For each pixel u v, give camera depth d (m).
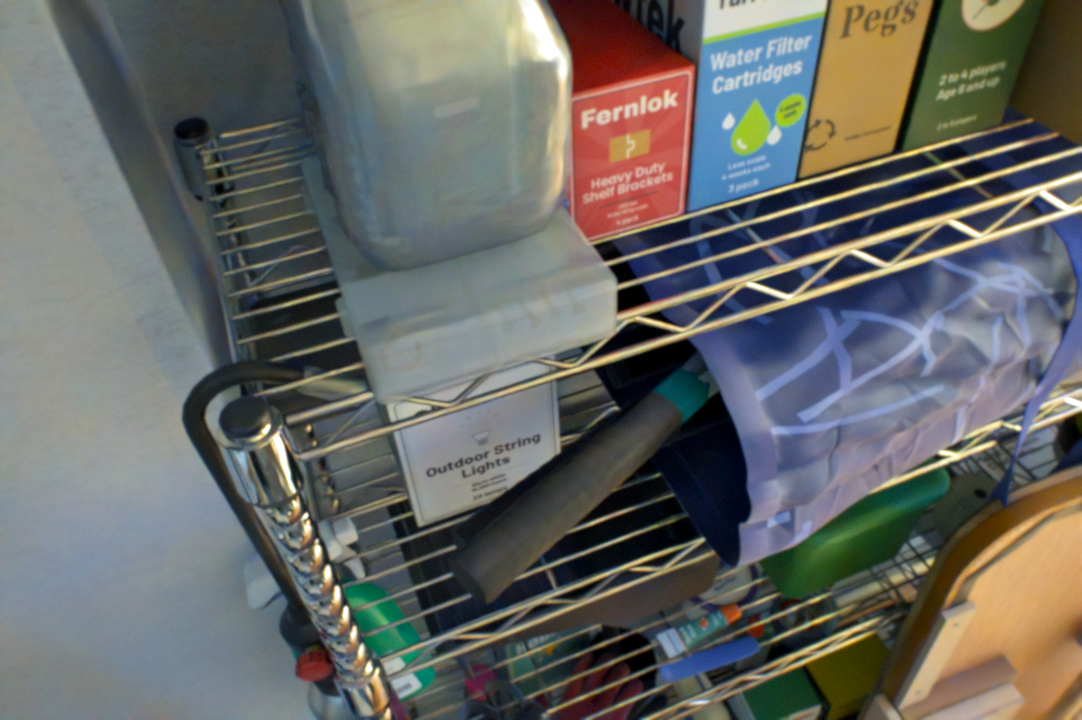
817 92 0.514
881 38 0.506
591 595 0.657
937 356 0.595
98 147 0.444
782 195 0.675
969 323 0.614
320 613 0.522
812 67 0.498
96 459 0.575
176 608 0.704
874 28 0.499
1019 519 0.798
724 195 0.537
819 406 0.566
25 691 0.700
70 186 0.453
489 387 0.610
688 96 0.476
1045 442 1.306
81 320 0.505
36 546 0.604
